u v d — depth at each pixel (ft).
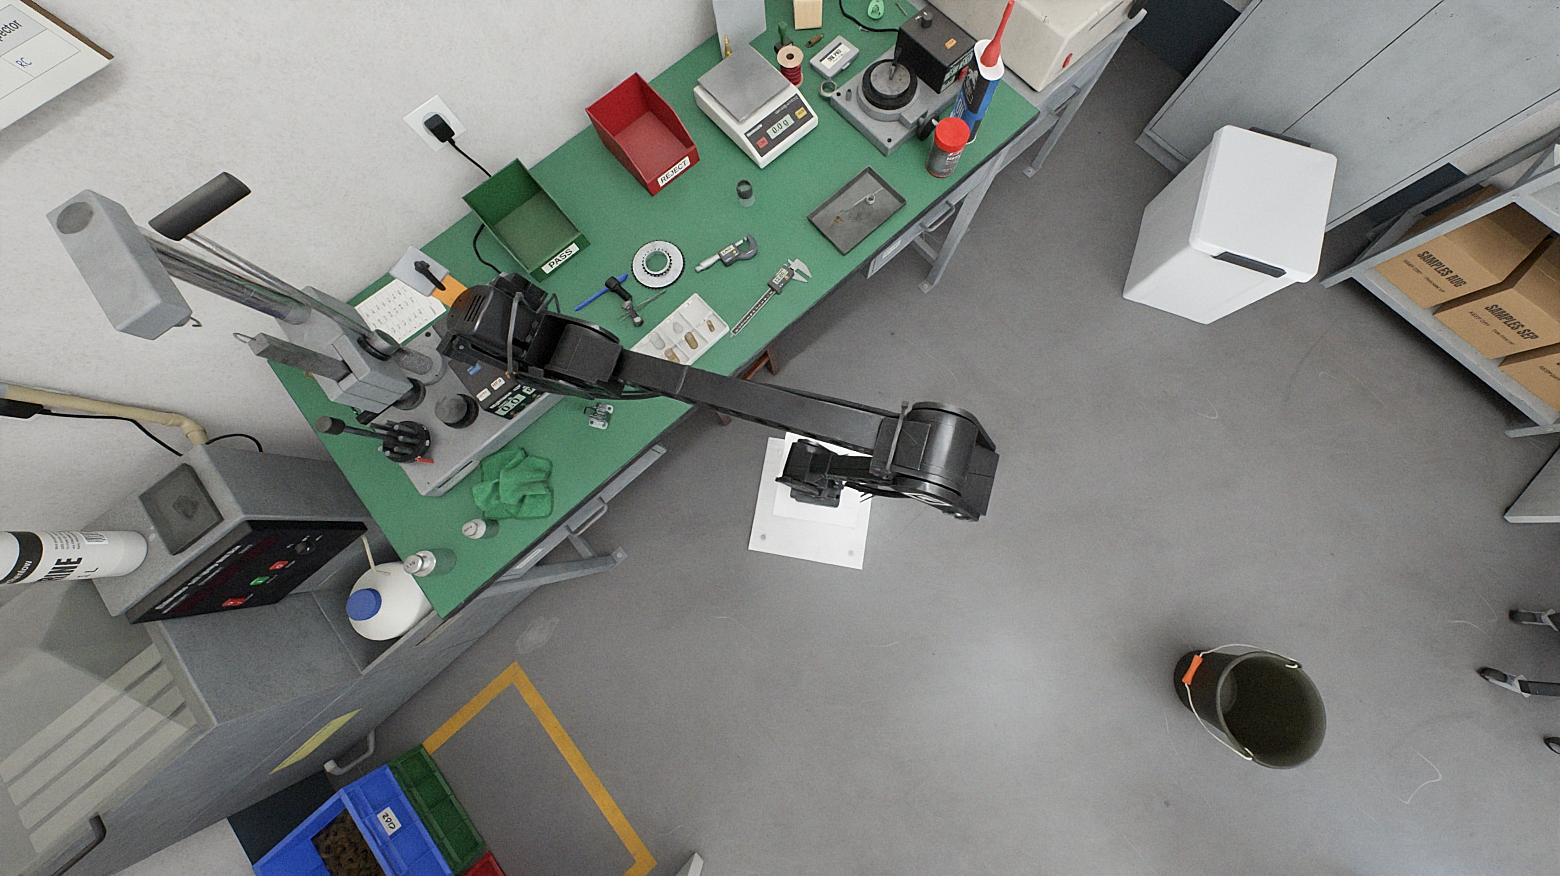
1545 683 4.864
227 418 3.561
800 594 5.513
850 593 5.505
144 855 3.563
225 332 3.134
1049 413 5.896
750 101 3.493
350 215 3.129
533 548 3.179
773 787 5.114
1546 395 5.360
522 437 3.252
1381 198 5.087
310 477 3.639
